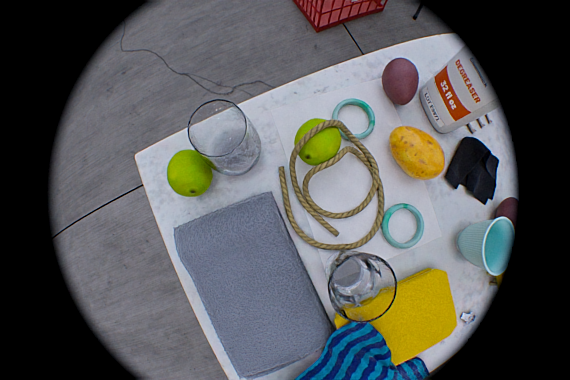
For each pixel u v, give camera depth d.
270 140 0.340
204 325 0.315
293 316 0.295
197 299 0.319
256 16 1.170
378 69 0.350
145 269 1.046
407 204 0.317
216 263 0.300
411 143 0.281
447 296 0.286
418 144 0.277
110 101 1.132
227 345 0.292
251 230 0.295
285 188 0.324
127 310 1.026
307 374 0.265
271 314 0.294
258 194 0.332
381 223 0.321
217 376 0.993
